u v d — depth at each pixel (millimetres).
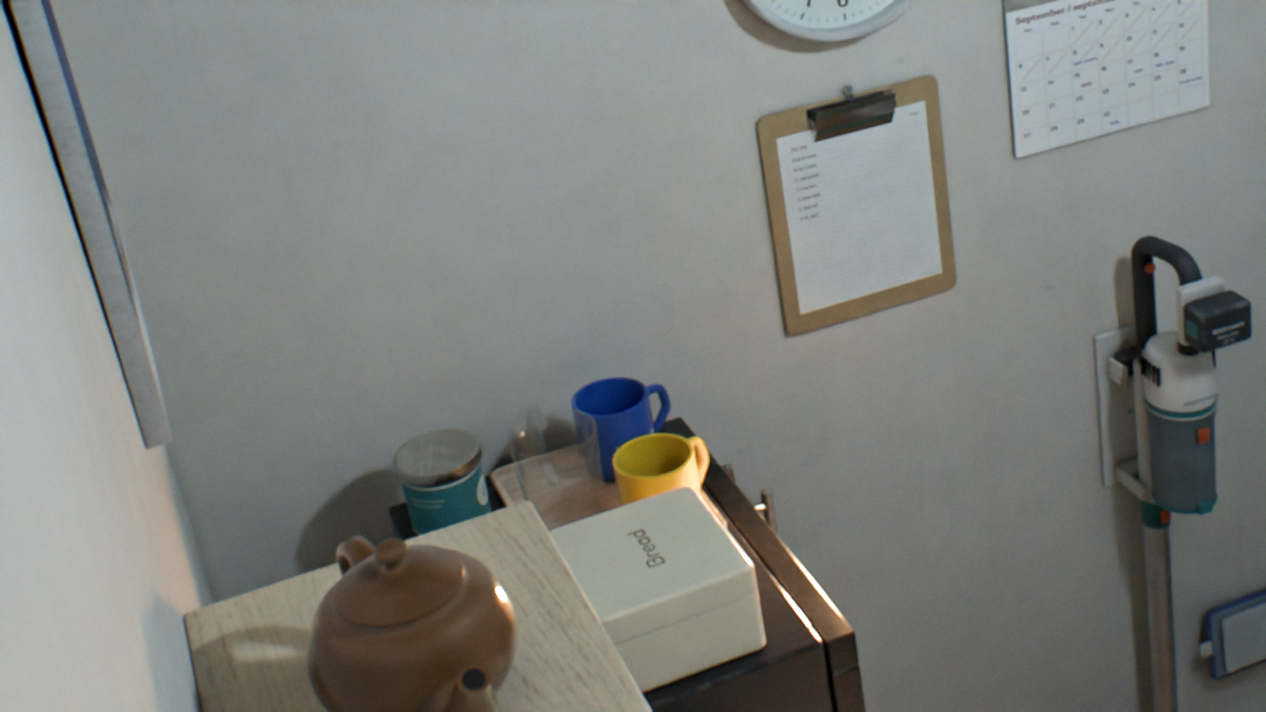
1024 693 2418
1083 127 2119
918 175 2046
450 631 992
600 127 1868
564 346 1943
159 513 1250
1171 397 2134
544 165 1857
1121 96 2125
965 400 2201
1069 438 2294
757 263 2007
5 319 600
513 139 1833
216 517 1845
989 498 2273
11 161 841
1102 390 2277
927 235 2080
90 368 961
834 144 1985
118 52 1643
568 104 1844
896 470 2195
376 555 1006
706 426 2057
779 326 2050
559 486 1849
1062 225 2168
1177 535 2434
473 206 1841
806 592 1646
